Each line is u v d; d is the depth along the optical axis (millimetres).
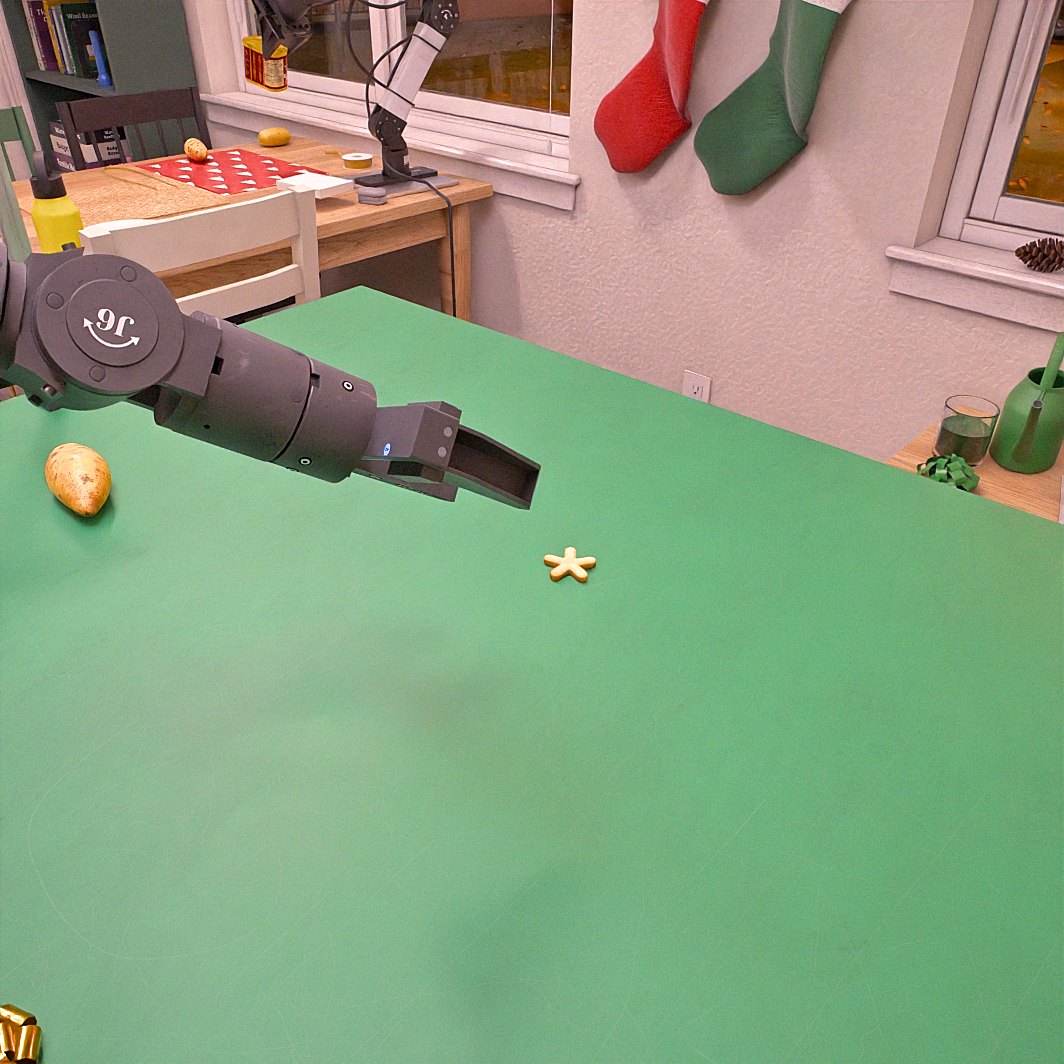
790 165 1665
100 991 465
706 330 1941
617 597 742
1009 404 1398
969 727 626
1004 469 1417
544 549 797
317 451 442
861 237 1630
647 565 779
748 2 1597
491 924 499
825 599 743
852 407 1779
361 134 2409
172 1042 444
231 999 462
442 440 423
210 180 2130
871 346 1701
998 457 1425
